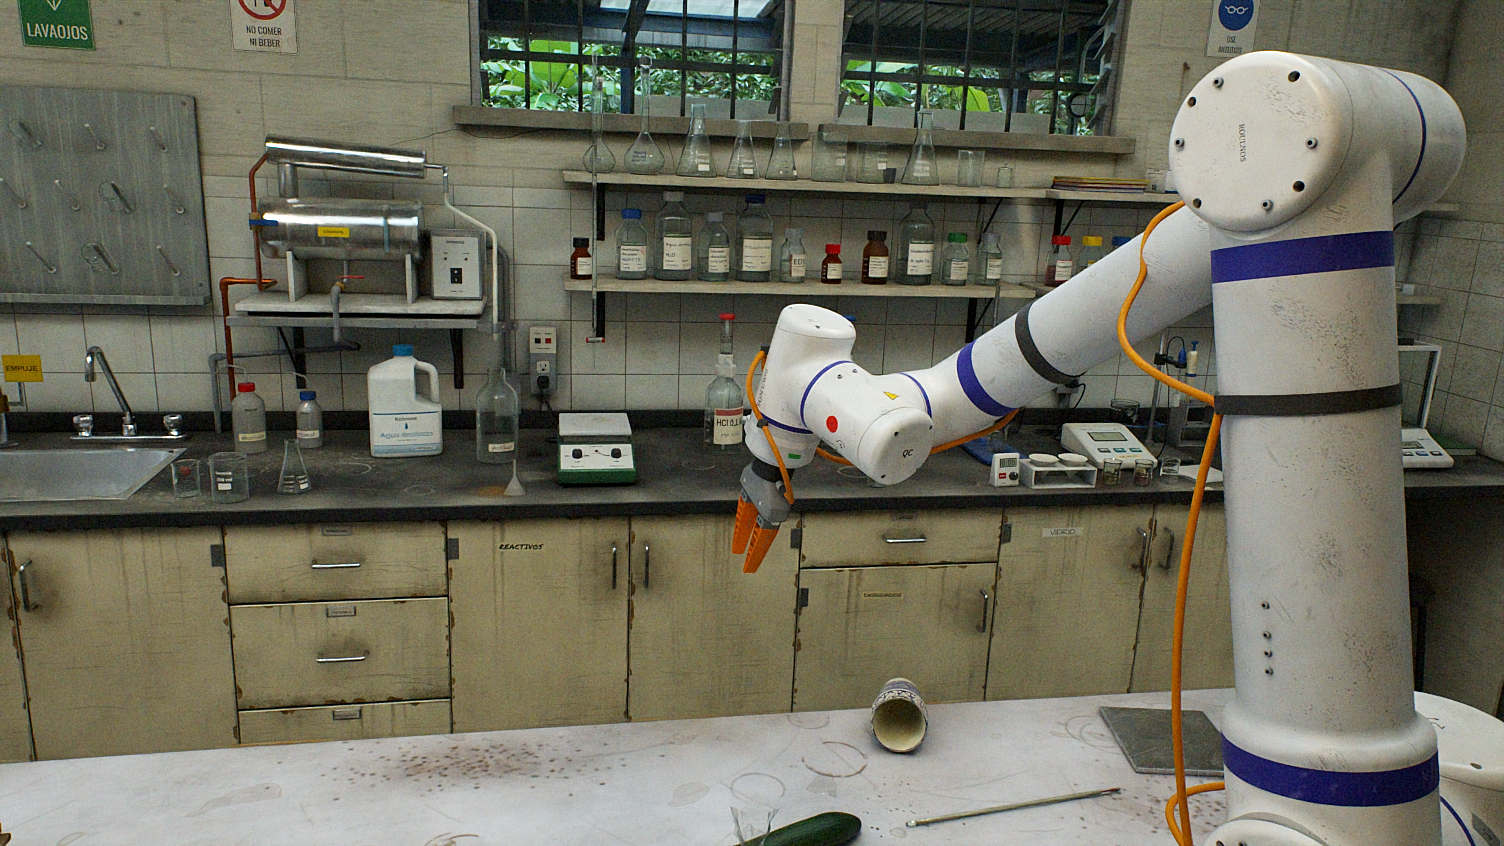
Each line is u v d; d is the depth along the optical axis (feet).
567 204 9.372
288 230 8.371
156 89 8.590
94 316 8.900
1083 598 8.847
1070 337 3.822
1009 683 8.920
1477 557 10.174
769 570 8.259
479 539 7.769
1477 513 10.169
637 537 7.991
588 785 4.377
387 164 8.506
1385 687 2.738
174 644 7.550
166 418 8.801
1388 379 2.702
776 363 4.384
